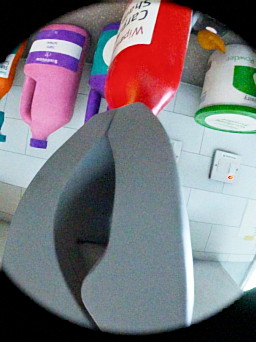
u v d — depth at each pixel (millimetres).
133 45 97
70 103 269
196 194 427
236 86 209
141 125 57
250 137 416
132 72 99
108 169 70
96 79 235
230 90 214
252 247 452
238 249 450
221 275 379
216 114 246
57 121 265
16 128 396
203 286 332
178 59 102
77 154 59
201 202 430
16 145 401
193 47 254
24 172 409
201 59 282
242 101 204
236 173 412
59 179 52
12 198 415
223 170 409
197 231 438
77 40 245
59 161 60
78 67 263
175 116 405
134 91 106
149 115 61
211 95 240
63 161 59
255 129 265
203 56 271
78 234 51
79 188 56
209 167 421
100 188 68
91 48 314
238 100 207
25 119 265
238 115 224
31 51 235
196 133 411
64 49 239
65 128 401
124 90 110
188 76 359
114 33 224
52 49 234
